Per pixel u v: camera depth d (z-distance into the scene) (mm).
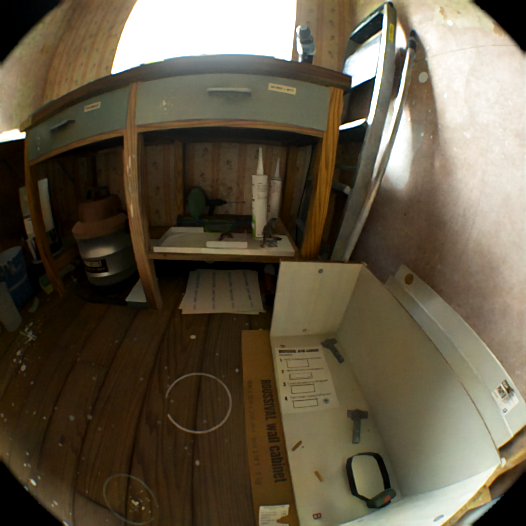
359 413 369
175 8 406
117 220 640
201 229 695
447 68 204
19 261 436
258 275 969
